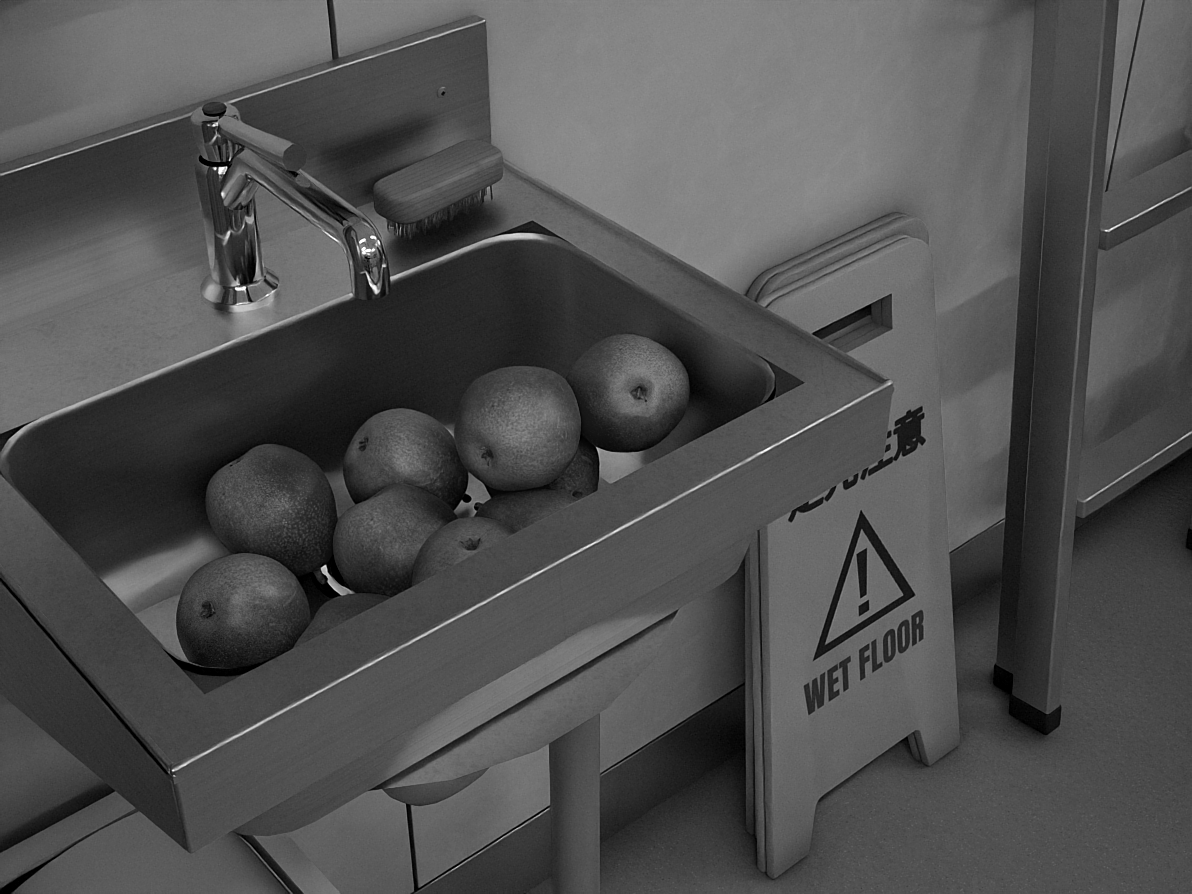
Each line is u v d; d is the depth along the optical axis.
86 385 0.952
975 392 1.792
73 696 0.799
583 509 0.861
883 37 1.417
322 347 1.032
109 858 1.134
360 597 0.900
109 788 1.230
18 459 0.914
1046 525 1.693
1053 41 1.495
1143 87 1.731
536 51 1.174
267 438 1.034
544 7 1.161
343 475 1.026
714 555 0.976
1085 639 1.952
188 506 1.017
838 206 1.484
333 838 1.427
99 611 0.800
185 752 0.728
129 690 0.758
